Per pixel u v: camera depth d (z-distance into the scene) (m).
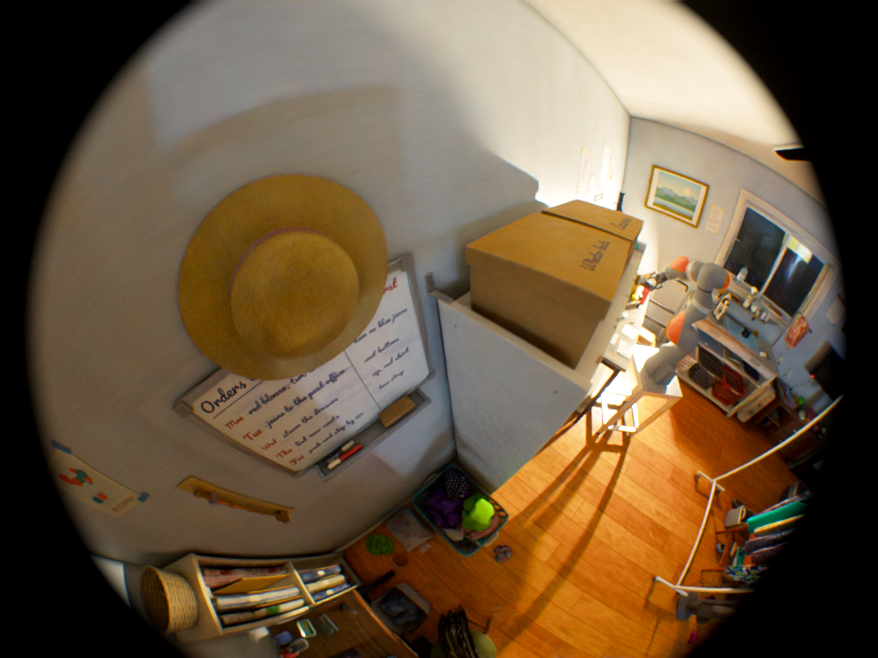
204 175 0.153
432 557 1.138
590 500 1.232
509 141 0.454
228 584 0.346
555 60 0.357
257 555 0.543
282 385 0.374
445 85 0.279
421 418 0.849
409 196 0.379
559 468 1.482
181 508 0.253
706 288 0.684
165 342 0.193
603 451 1.481
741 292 0.982
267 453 0.407
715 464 0.948
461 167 0.415
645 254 1.814
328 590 0.714
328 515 0.763
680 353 0.927
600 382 1.955
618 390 1.713
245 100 0.131
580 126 0.630
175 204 0.141
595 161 0.887
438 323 0.629
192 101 0.083
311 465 0.526
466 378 0.637
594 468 1.404
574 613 0.621
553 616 0.652
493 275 0.410
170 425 0.223
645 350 1.293
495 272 0.395
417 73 0.239
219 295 0.225
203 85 0.079
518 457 0.666
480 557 1.104
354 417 0.564
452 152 0.380
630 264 0.638
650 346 1.942
